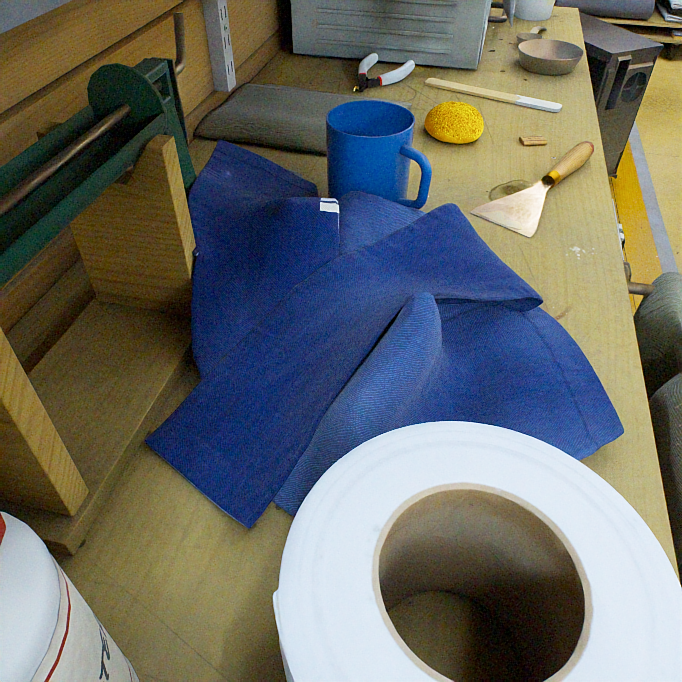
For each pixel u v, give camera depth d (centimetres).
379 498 24.7
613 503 24.6
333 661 20.1
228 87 76.3
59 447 31.6
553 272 53.8
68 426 38.7
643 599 21.7
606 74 188.8
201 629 31.0
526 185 65.4
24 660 17.6
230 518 35.6
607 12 310.2
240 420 40.1
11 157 45.1
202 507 36.2
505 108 80.8
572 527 23.7
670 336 49.9
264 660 29.9
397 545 26.2
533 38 100.4
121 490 37.0
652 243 193.3
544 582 25.5
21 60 44.4
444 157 70.2
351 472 25.6
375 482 25.2
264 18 89.3
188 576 33.0
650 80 299.7
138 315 46.8
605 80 189.8
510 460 26.1
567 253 56.0
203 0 69.6
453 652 30.2
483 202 62.7
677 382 45.8
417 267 49.4
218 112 75.9
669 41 311.1
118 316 46.7
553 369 42.2
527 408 39.4
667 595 21.8
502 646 30.5
